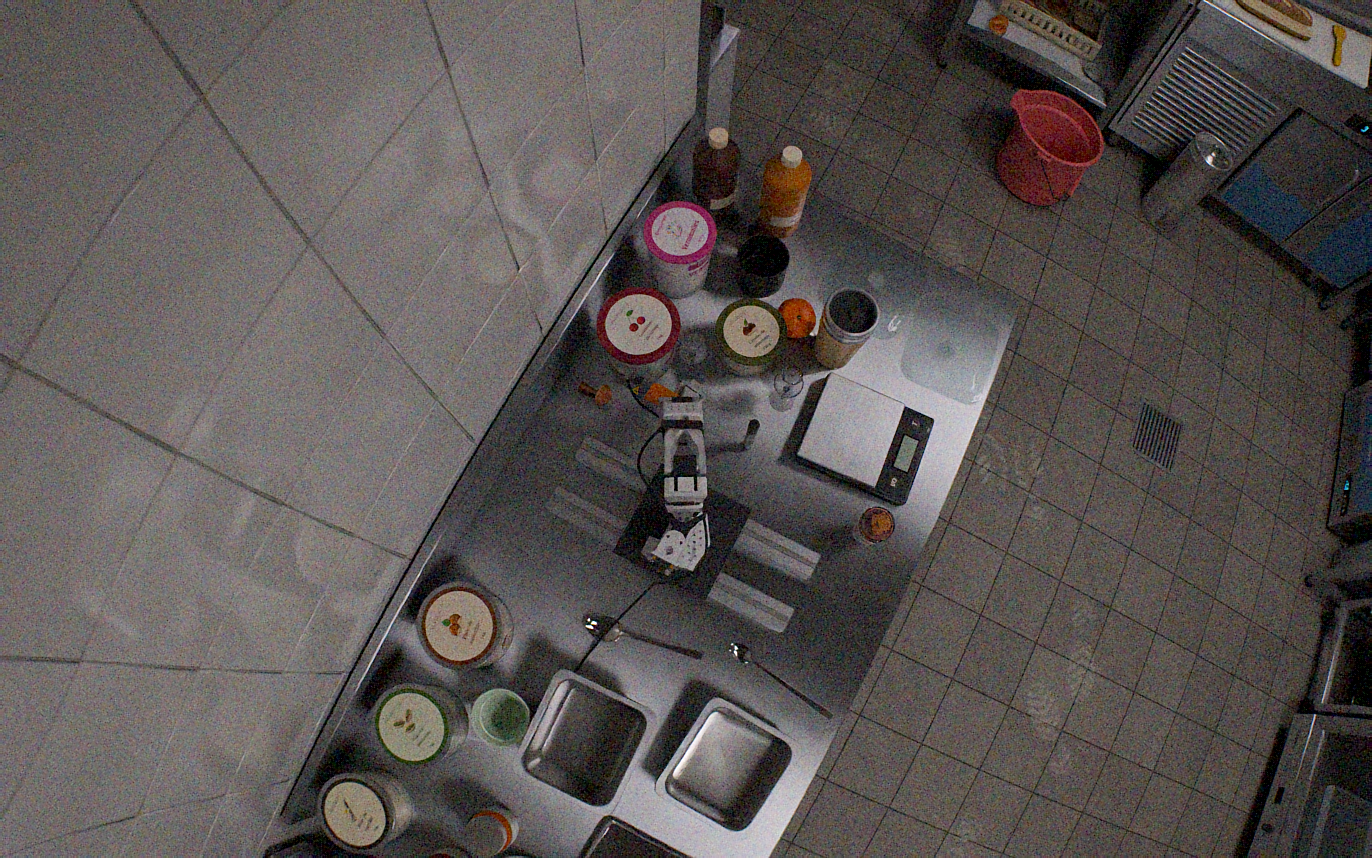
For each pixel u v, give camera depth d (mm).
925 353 1351
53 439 394
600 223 1228
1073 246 2448
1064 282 2406
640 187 1321
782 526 1263
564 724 1169
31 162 298
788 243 1406
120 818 601
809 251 1402
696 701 1184
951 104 2603
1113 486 2213
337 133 549
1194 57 1934
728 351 1253
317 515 812
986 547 2159
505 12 667
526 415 1266
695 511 1132
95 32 296
